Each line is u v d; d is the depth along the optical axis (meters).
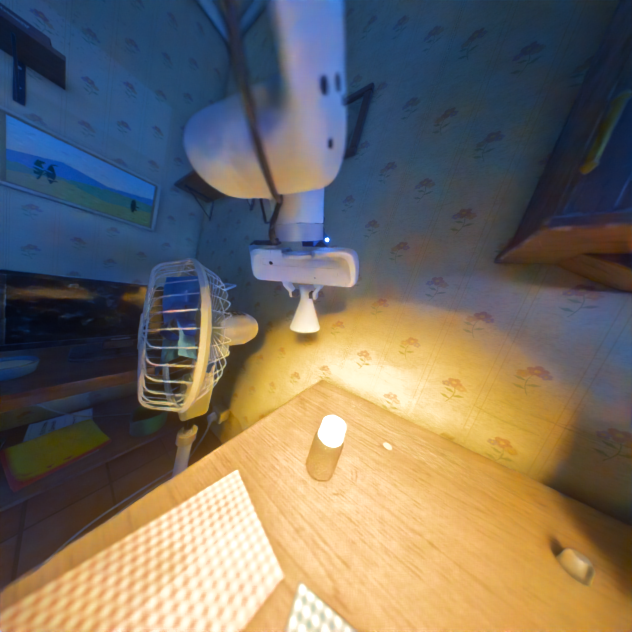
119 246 0.733
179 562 0.128
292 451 0.236
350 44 0.466
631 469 0.219
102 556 0.125
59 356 0.548
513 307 0.281
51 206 0.584
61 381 0.439
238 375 0.699
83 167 0.597
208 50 0.762
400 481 0.218
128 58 0.613
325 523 0.166
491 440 0.290
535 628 0.126
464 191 0.321
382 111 0.411
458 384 0.316
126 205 0.702
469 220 0.316
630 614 0.140
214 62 0.789
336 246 0.468
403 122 0.385
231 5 0.066
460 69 0.331
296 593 0.124
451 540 0.168
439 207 0.342
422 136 0.363
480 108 0.313
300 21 0.076
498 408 0.287
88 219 0.651
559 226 0.173
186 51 0.713
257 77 0.698
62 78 0.507
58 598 0.107
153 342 0.775
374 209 0.414
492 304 0.295
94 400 0.822
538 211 0.230
